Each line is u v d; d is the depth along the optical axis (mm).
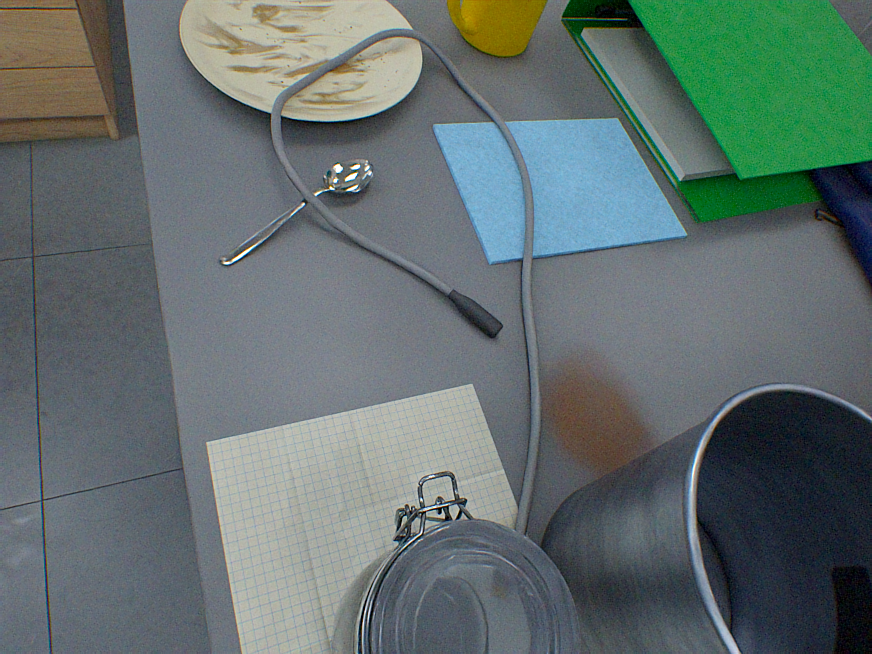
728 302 469
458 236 429
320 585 294
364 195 424
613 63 573
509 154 480
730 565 346
